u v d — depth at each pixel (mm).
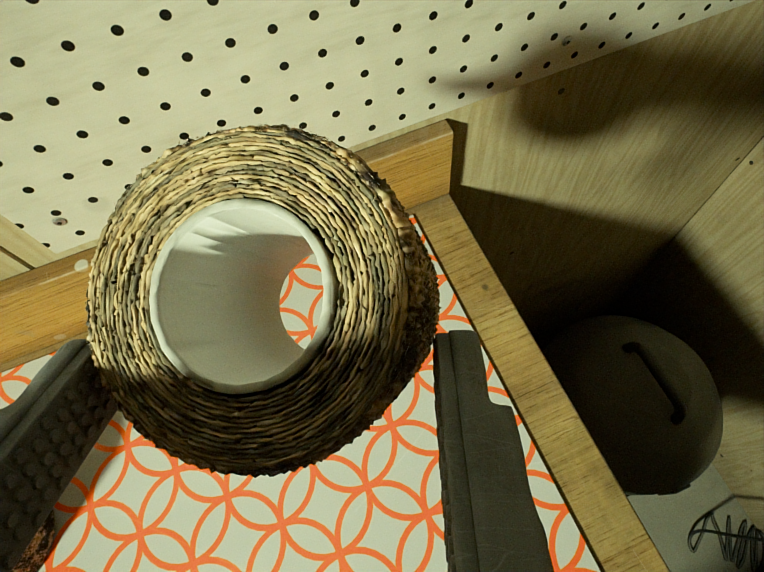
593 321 974
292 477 384
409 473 379
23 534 96
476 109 437
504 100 441
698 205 895
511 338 425
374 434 394
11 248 367
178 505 381
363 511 369
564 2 342
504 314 436
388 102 357
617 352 861
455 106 388
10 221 346
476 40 340
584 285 1050
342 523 367
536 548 72
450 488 82
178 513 379
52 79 253
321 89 324
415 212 493
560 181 612
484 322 434
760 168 765
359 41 305
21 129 269
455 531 76
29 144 278
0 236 354
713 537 1107
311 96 326
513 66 375
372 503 371
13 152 279
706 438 813
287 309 451
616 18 375
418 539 358
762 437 982
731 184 827
